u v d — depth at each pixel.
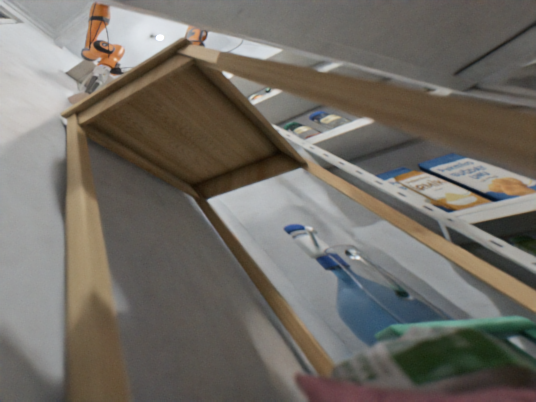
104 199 0.441
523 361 0.166
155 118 0.628
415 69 0.400
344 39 0.400
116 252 0.342
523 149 0.120
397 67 0.397
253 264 0.560
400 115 0.164
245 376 0.310
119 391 0.157
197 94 0.580
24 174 0.348
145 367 0.231
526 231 0.609
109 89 0.565
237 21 0.341
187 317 0.329
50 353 0.190
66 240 0.298
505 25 0.391
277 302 0.489
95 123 0.635
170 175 0.756
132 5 0.324
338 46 0.370
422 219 0.745
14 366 0.169
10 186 0.310
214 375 0.278
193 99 0.590
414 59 0.428
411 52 0.419
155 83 0.477
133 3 0.322
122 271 0.318
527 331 0.379
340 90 0.205
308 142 0.879
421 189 0.640
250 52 2.005
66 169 0.439
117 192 0.500
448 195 0.602
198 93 0.578
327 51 0.375
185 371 0.257
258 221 1.018
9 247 0.240
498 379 0.166
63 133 0.566
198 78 0.550
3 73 0.629
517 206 0.507
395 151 0.913
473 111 0.142
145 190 0.615
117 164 0.636
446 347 0.188
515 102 0.382
